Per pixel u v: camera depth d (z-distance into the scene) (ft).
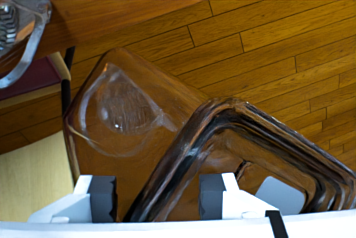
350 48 5.784
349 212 0.398
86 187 0.461
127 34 4.418
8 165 2.364
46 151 2.371
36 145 2.417
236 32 4.901
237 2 4.586
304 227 0.366
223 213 0.487
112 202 0.461
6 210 2.176
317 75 5.986
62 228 0.333
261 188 0.585
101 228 0.341
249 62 5.340
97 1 1.359
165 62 4.885
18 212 2.160
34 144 2.425
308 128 6.947
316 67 5.846
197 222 0.368
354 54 5.912
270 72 5.611
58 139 2.396
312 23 5.191
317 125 6.971
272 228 0.351
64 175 2.235
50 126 5.020
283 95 6.068
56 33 1.392
